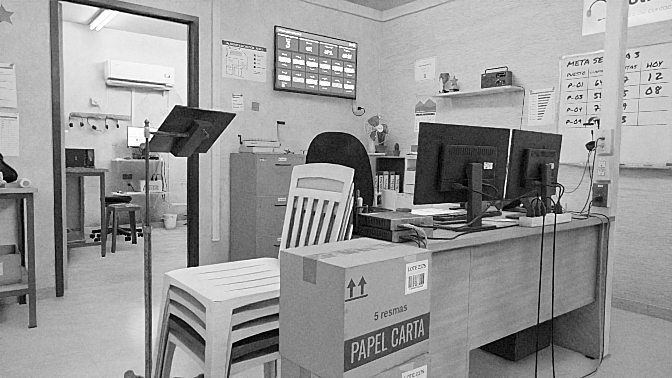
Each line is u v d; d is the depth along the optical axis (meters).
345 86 4.648
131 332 2.658
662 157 3.026
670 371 2.294
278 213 3.796
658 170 3.056
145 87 6.038
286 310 1.132
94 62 5.760
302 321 1.087
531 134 2.079
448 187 1.760
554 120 3.578
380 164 5.033
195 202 3.847
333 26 4.608
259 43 4.125
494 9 3.955
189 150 2.129
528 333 2.405
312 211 1.682
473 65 4.131
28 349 2.404
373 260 1.047
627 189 3.201
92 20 5.435
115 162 5.980
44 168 3.190
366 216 1.583
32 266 2.678
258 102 4.156
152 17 3.616
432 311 1.592
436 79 4.454
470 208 1.782
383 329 1.070
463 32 4.203
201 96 3.833
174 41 6.339
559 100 3.535
